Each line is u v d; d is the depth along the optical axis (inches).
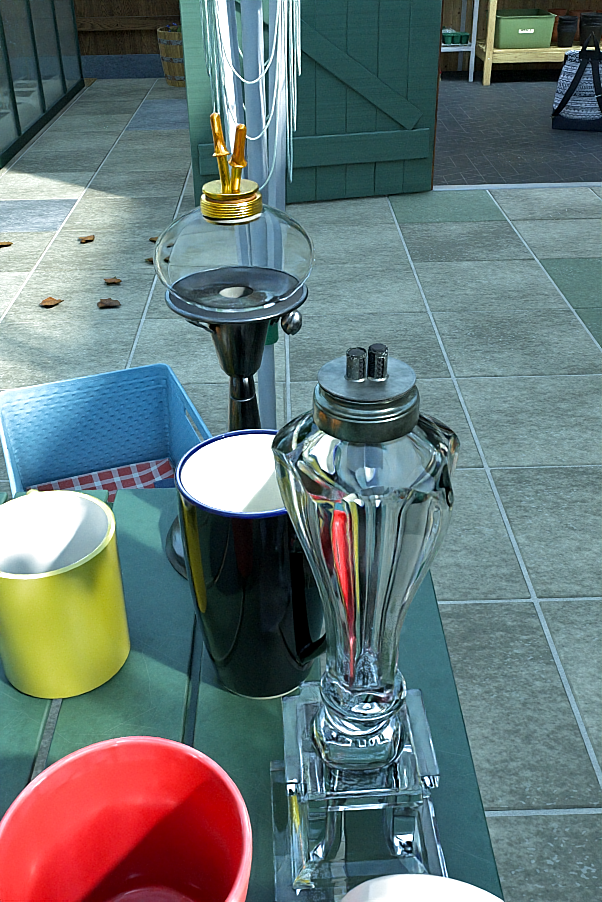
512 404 94.71
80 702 21.64
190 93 143.49
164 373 82.09
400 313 116.15
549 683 61.27
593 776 54.78
